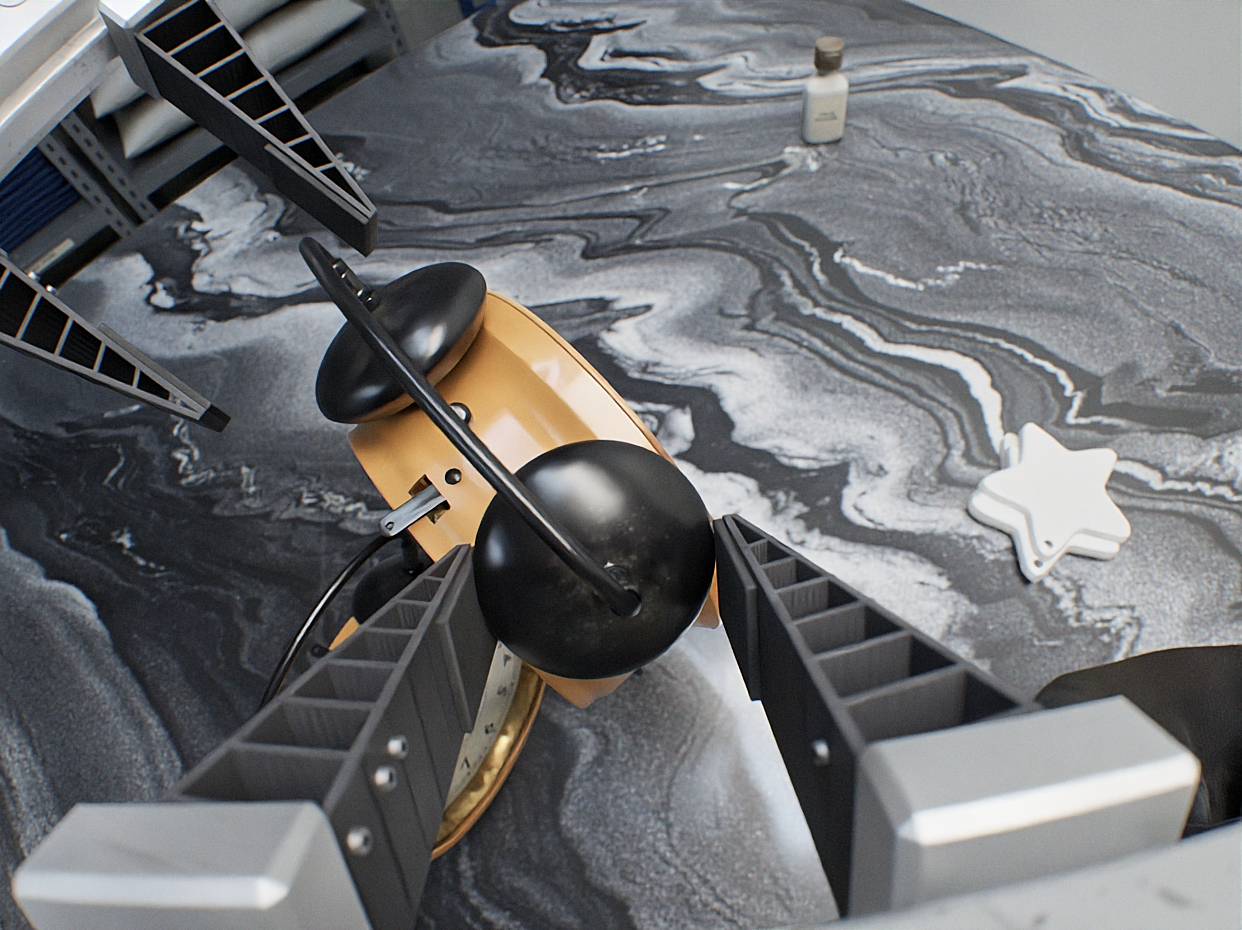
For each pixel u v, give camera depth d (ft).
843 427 1.243
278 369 1.541
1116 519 1.024
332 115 2.080
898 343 1.315
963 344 1.291
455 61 2.118
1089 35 1.573
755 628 0.344
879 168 1.566
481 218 1.685
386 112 2.026
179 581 1.300
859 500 1.170
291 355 1.557
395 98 2.061
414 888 0.253
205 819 0.178
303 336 1.581
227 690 1.171
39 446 1.569
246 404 1.504
